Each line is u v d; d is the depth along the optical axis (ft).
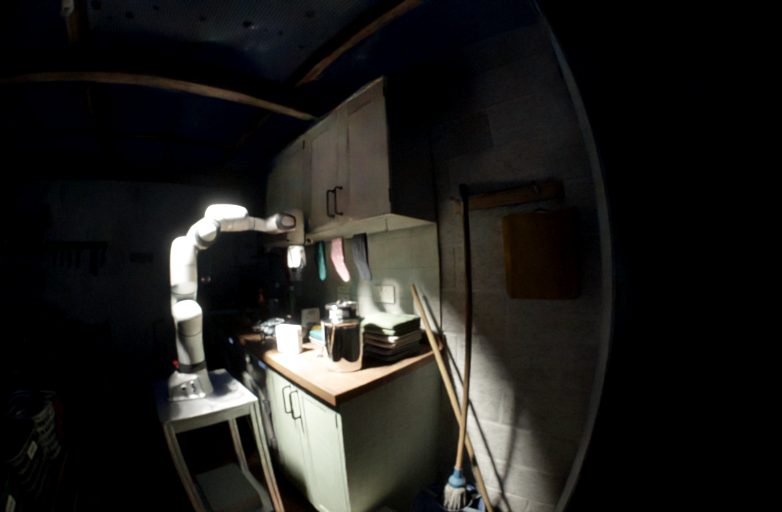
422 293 4.039
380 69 4.083
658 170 0.870
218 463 4.253
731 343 0.499
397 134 3.270
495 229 3.221
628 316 1.033
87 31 1.275
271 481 2.902
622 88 0.918
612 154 1.051
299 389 3.038
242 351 4.833
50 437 1.514
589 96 1.080
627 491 0.808
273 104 3.822
